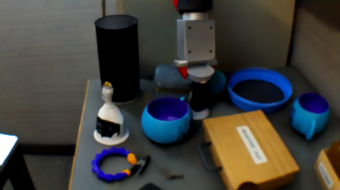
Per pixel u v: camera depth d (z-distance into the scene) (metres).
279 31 0.832
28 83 1.616
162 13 0.824
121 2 0.817
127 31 0.684
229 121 0.583
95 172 0.538
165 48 0.865
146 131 0.605
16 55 1.550
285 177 0.424
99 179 0.531
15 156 0.593
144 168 0.549
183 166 0.542
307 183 0.428
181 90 0.732
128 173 0.525
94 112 0.731
